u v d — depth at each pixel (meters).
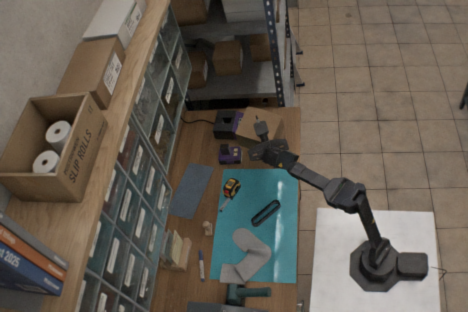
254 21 1.710
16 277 0.633
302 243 2.530
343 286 1.449
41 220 0.817
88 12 1.209
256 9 1.664
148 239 1.267
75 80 0.954
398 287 1.408
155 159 1.413
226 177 1.842
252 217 1.705
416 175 2.660
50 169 0.811
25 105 0.874
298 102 3.201
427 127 2.866
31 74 0.949
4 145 0.857
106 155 0.889
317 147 2.926
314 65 3.412
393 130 2.901
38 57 0.975
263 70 2.101
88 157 0.854
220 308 1.406
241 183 1.809
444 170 2.642
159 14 1.177
